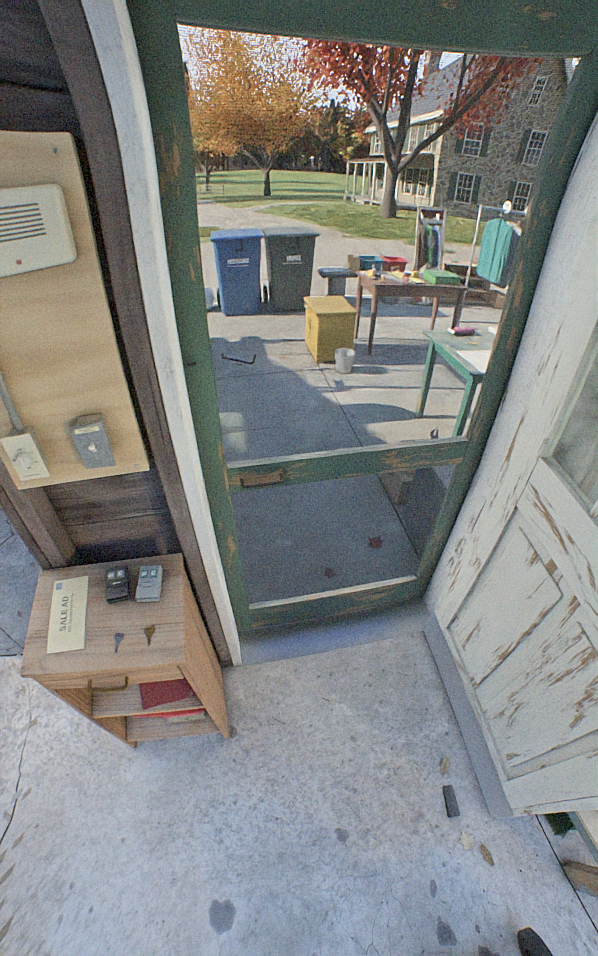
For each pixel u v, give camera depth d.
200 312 0.828
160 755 1.404
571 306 0.752
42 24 0.435
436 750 1.430
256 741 1.471
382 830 1.212
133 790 1.290
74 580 1.015
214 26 0.498
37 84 0.462
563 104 0.648
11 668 1.608
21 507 0.885
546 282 0.870
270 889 1.073
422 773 1.361
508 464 1.095
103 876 1.076
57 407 0.735
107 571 1.021
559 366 0.831
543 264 0.862
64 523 1.078
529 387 1.028
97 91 0.419
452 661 1.541
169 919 1.011
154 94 0.526
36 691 1.543
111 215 0.527
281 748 1.453
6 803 1.205
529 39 0.570
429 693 1.614
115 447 0.834
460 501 1.483
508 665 1.168
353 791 1.325
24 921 1.011
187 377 0.930
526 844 1.146
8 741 1.365
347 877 1.100
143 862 1.111
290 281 4.674
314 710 1.572
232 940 0.983
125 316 0.651
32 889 1.052
